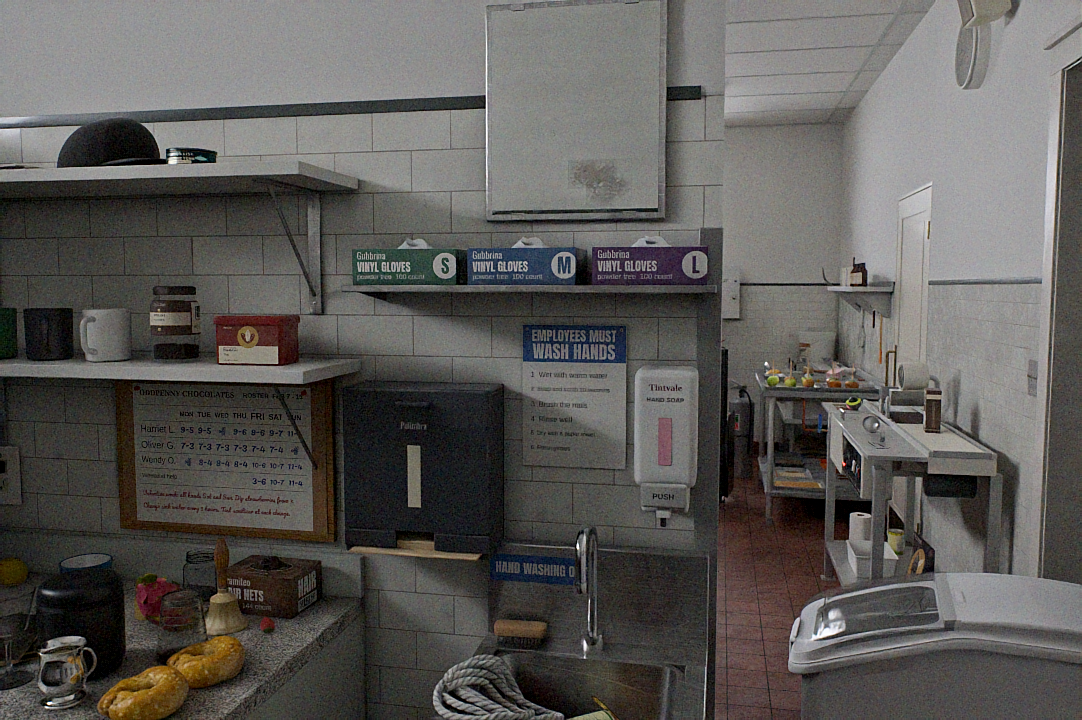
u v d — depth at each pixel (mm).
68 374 1517
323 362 1583
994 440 3255
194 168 1437
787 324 7712
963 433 3668
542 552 1580
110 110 1725
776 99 6528
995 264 3279
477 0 1558
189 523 1740
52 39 1739
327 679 1535
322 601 1657
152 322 1564
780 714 3059
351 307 1653
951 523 3831
